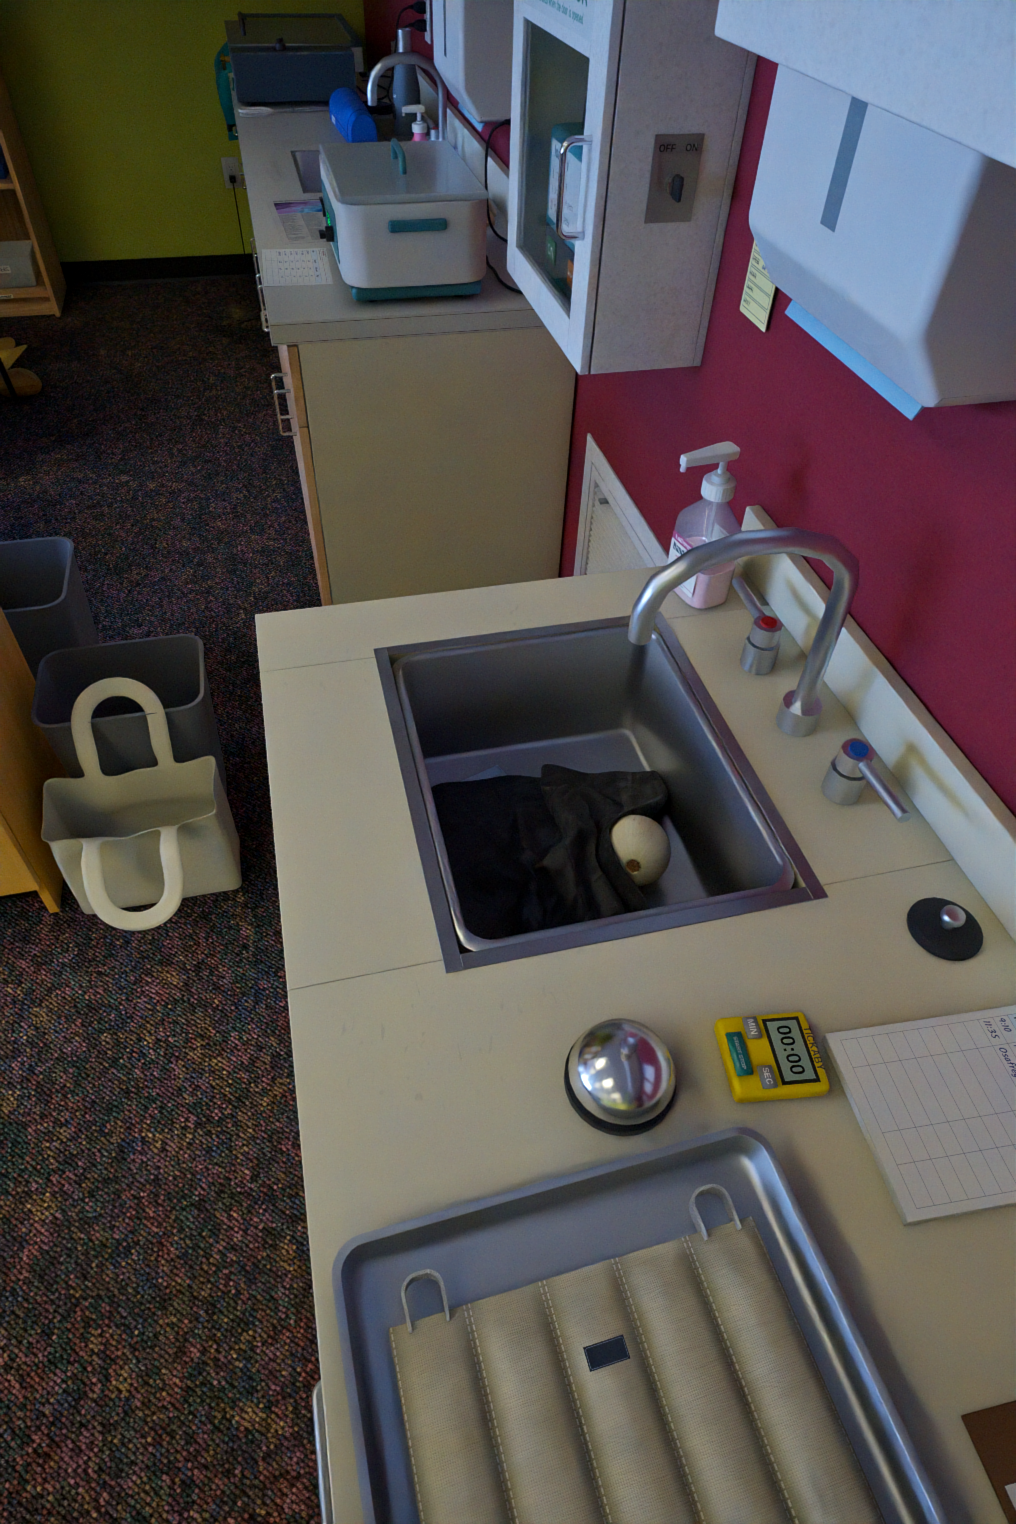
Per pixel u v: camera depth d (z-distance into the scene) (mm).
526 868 990
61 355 3564
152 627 2411
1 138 3367
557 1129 664
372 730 946
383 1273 593
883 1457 531
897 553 894
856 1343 550
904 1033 716
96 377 3439
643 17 947
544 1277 594
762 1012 734
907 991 752
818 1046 715
